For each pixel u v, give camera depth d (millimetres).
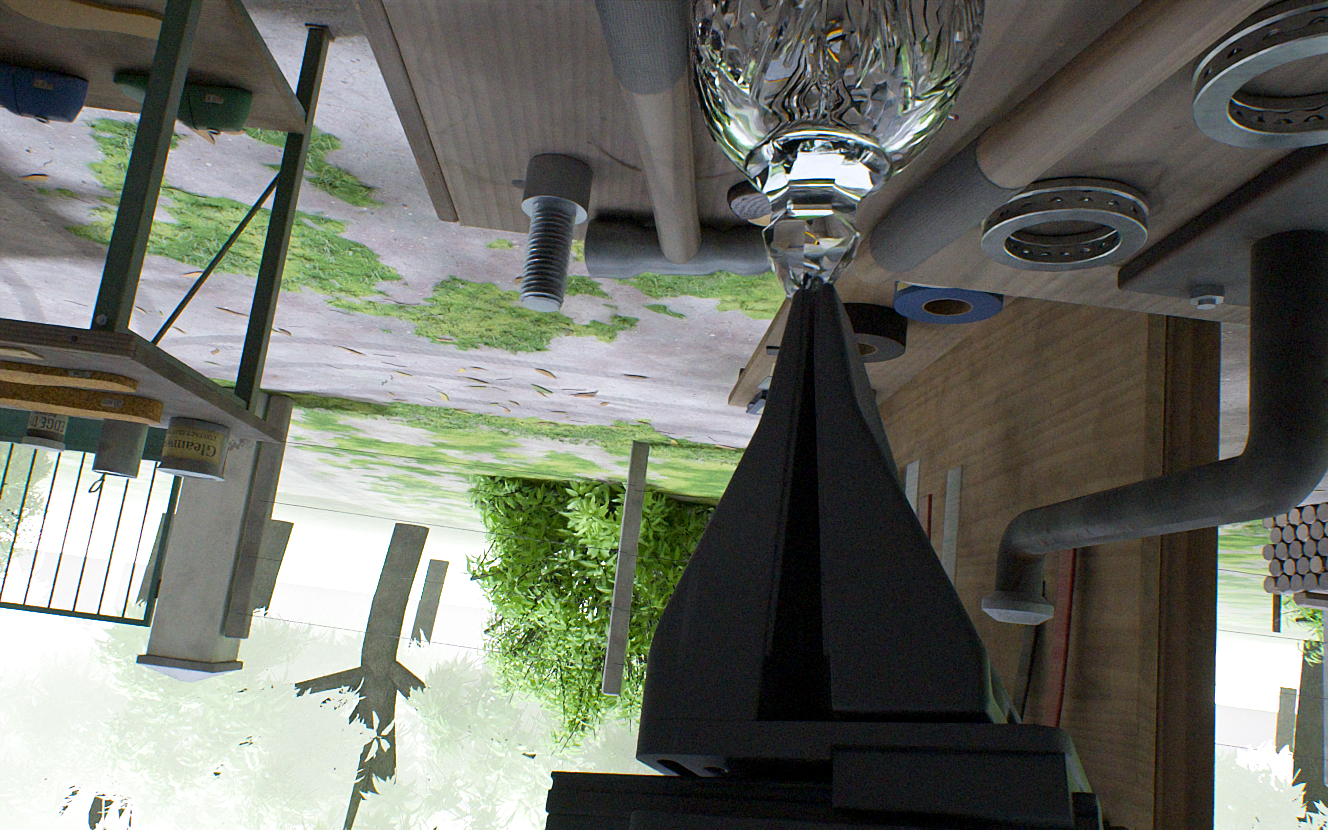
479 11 324
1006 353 1038
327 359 4352
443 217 502
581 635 7353
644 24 277
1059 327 916
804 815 133
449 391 4681
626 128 387
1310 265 371
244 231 2871
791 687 149
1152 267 426
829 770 143
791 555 151
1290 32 267
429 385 4608
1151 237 422
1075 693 797
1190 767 697
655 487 6987
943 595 132
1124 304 499
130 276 1203
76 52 1541
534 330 3486
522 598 7262
